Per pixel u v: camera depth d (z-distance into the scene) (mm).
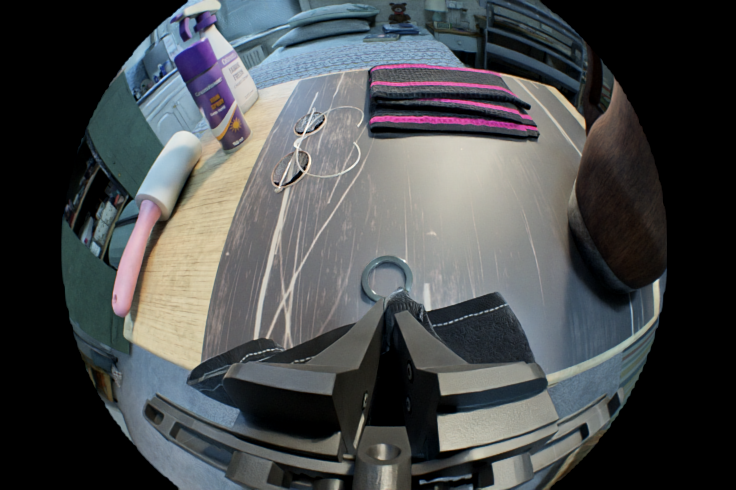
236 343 140
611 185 81
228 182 219
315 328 140
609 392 524
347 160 204
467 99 214
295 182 198
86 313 573
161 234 204
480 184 175
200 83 160
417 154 198
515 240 149
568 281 128
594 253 115
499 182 174
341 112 246
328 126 235
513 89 253
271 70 1019
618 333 97
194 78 152
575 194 132
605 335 102
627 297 106
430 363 68
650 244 55
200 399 830
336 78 302
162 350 142
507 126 197
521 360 97
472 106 202
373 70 255
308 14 1137
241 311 151
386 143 209
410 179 185
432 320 124
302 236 173
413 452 65
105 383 676
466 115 206
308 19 1173
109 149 754
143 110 1106
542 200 161
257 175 214
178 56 120
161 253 191
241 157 237
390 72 249
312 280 156
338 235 169
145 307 164
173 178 200
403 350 85
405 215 169
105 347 909
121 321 906
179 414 51
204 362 125
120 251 409
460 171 183
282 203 191
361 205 178
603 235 99
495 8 1084
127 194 1030
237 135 232
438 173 185
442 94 212
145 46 845
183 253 185
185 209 214
